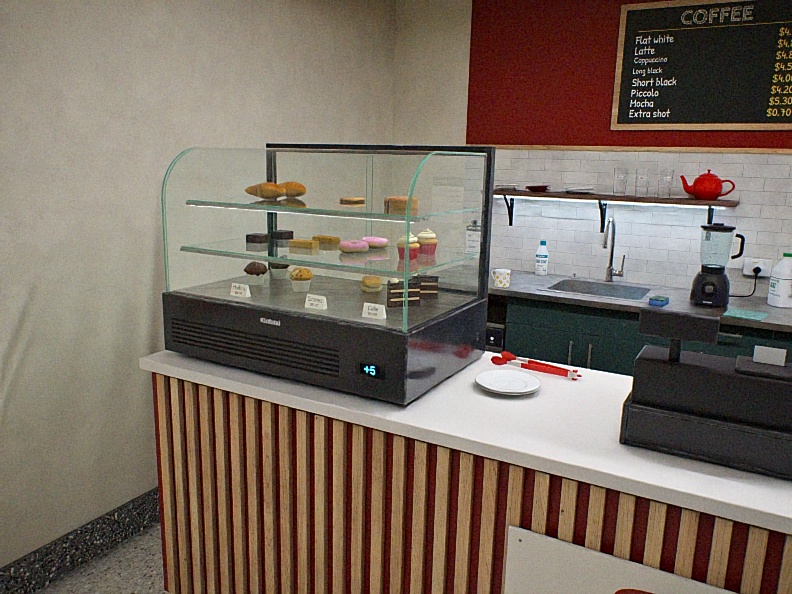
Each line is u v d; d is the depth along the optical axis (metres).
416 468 1.600
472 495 1.548
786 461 1.319
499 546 1.546
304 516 1.813
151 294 2.659
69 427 2.407
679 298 3.200
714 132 3.266
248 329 1.862
